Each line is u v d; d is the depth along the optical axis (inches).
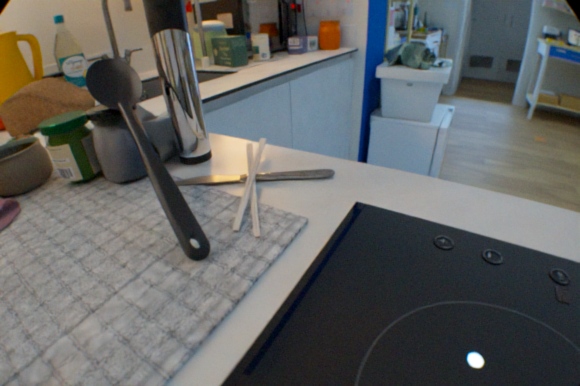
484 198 12.02
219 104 32.86
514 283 7.98
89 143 14.09
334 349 6.82
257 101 37.58
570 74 122.93
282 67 42.65
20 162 13.39
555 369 5.70
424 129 62.86
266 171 15.06
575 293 7.36
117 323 7.67
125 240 10.69
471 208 11.48
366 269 8.89
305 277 8.75
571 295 7.33
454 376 6.02
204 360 6.92
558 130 113.72
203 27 46.47
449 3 138.41
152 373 6.50
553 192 74.28
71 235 11.08
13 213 12.45
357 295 8.10
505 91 169.63
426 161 66.09
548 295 7.47
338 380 6.20
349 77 61.98
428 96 59.23
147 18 12.35
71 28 37.12
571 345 6.09
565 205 68.93
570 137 107.24
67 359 6.72
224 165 15.91
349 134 70.92
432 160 65.69
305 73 47.20
